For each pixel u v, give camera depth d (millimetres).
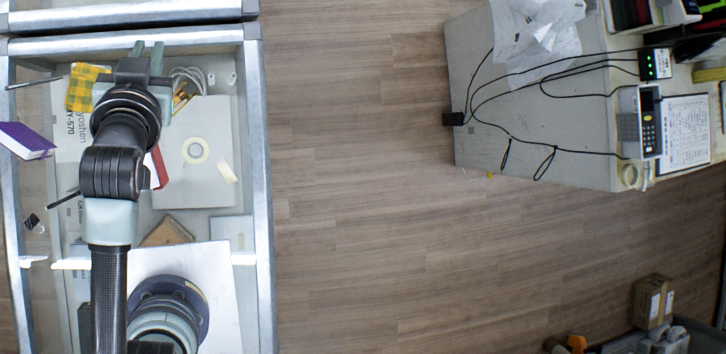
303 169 1841
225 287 901
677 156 931
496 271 1794
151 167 836
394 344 1763
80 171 355
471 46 1678
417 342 1763
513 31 1313
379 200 1828
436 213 1822
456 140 1830
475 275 1793
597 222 1812
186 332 738
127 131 395
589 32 1028
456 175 1839
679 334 1469
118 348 341
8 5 967
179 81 1259
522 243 1806
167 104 456
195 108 1232
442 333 1766
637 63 961
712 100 952
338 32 1898
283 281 1794
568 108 1130
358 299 1785
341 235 1814
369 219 1820
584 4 1006
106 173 355
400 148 1850
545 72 1210
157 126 428
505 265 1796
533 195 1828
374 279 1794
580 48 1050
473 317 1772
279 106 1866
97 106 418
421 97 1872
